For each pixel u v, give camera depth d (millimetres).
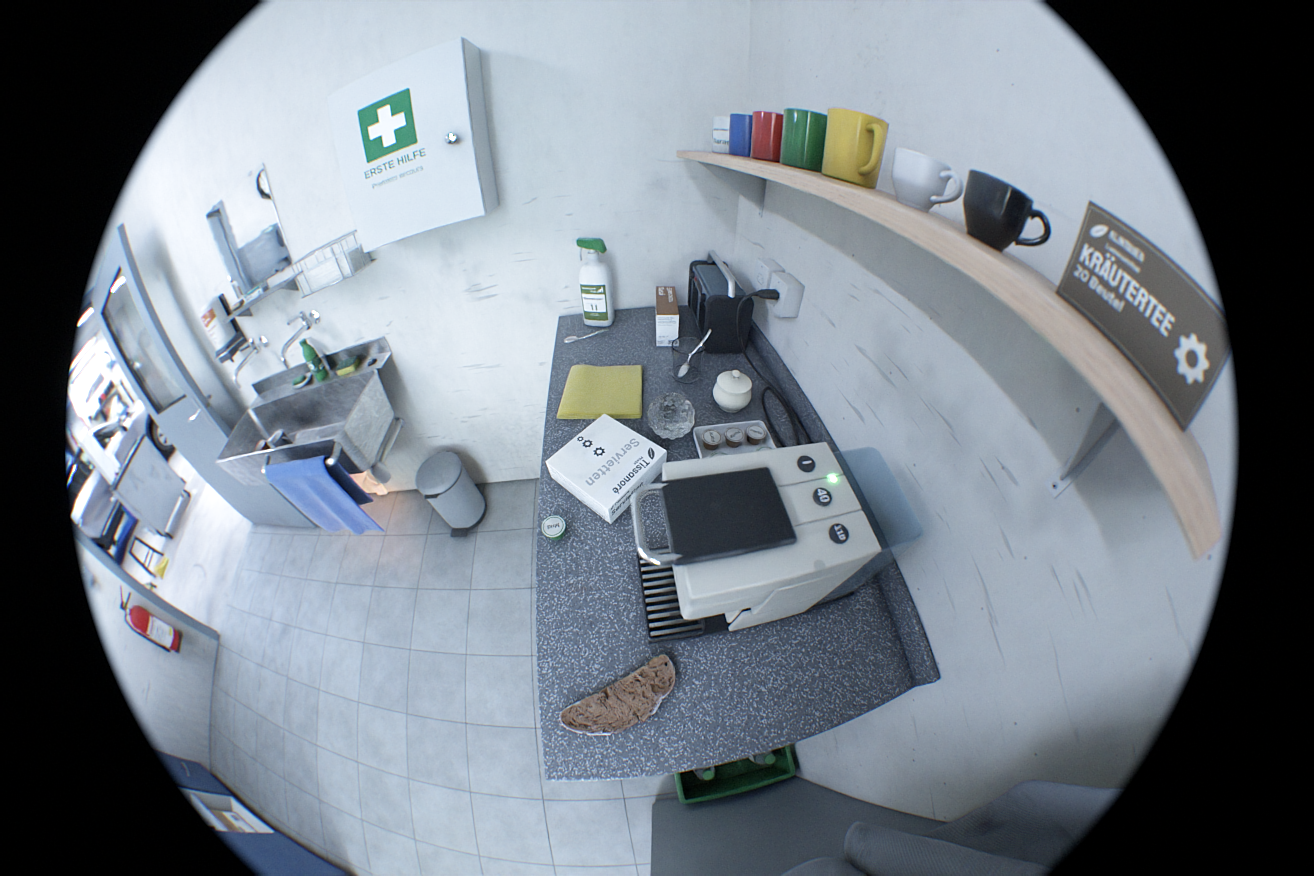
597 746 349
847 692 379
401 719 887
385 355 1047
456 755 836
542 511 607
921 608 401
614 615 484
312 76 264
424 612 1236
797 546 302
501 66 496
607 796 797
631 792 812
